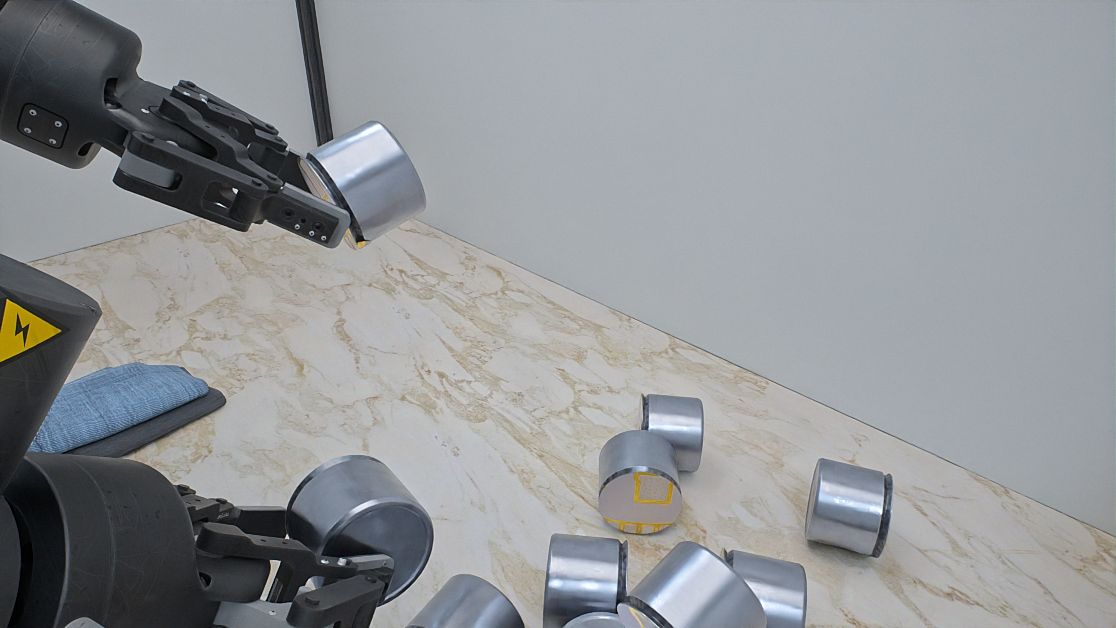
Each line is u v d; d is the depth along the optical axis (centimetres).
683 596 34.2
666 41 63.9
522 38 75.8
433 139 93.0
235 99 99.3
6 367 15.3
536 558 49.8
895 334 58.9
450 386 67.3
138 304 79.5
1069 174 46.7
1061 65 44.9
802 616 40.1
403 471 57.1
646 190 71.6
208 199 35.1
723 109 62.4
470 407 64.6
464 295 83.2
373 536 32.9
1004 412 55.1
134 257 89.9
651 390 67.6
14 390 15.7
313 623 23.1
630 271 77.1
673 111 66.0
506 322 78.0
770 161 61.1
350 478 34.2
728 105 61.9
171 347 72.1
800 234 61.6
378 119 100.2
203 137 34.3
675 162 67.9
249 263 89.1
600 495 50.1
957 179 51.4
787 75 57.3
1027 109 47.0
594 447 60.2
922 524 53.4
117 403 59.2
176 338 73.6
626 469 49.5
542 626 45.1
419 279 86.4
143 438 58.4
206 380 67.3
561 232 82.5
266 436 60.4
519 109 80.0
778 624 40.2
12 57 30.0
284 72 103.1
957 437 58.4
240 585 23.6
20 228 85.9
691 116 64.9
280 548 26.8
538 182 82.1
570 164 77.6
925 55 50.0
